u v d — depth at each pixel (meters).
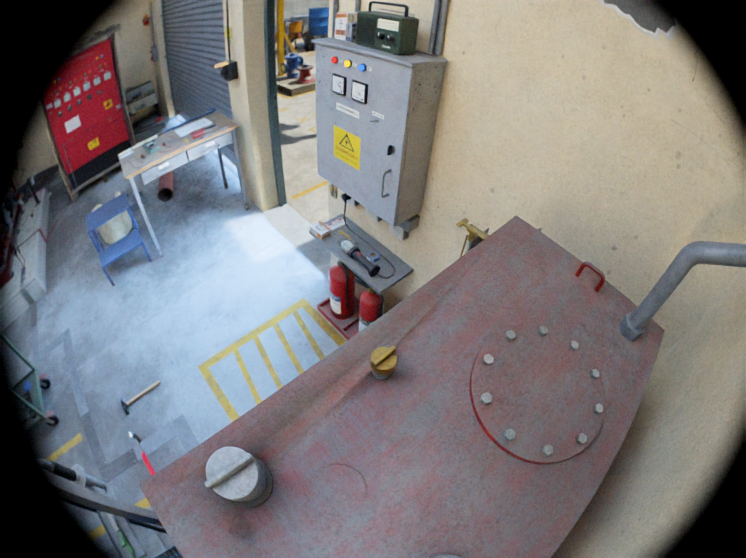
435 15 0.899
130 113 4.174
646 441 0.623
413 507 0.420
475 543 0.382
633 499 0.476
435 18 0.908
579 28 0.632
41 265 2.236
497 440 0.481
